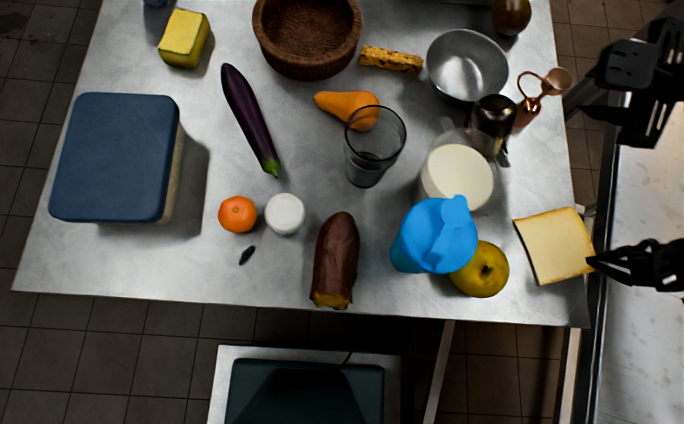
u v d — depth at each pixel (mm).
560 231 634
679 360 584
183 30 675
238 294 586
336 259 556
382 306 595
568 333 1353
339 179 653
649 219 651
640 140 461
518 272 625
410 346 1428
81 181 533
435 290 608
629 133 467
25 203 1490
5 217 1469
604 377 569
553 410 1395
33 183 1515
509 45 762
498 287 546
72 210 520
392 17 763
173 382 1340
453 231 430
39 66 1670
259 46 722
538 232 637
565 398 1281
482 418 1372
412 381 1392
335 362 1026
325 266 555
